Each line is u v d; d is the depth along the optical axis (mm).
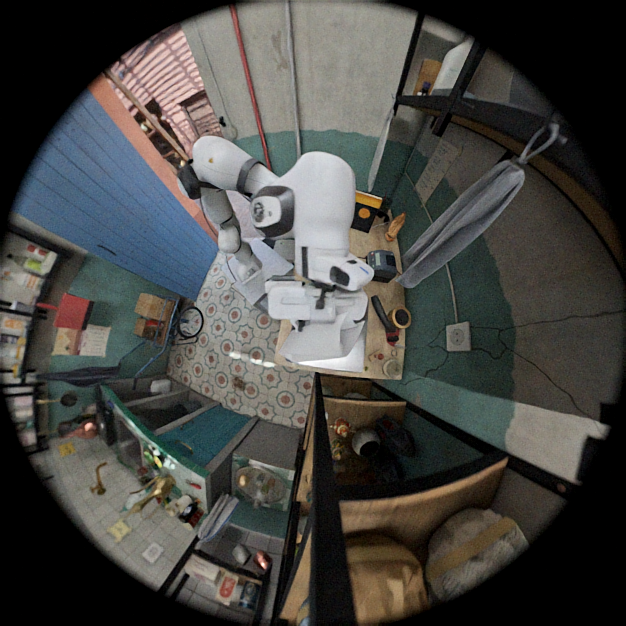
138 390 806
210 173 169
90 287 404
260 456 668
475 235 99
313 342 233
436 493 70
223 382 1259
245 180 205
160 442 396
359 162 582
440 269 375
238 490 500
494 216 68
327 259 167
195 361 1316
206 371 1288
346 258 182
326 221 146
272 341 1373
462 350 253
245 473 571
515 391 101
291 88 216
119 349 684
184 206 968
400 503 74
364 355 492
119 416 377
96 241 319
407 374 485
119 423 366
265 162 639
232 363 1315
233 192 2194
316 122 389
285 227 166
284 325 584
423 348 427
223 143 141
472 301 244
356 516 73
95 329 464
